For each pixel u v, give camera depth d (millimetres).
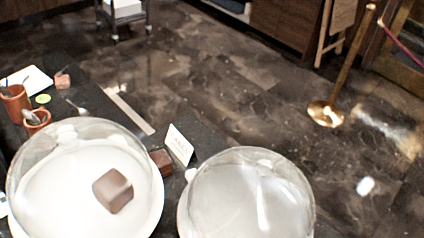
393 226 1605
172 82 2342
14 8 2586
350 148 2045
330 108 2226
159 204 441
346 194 1746
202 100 2225
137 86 2252
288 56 2882
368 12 1719
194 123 744
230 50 2820
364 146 2077
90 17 3009
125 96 2151
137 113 2037
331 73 2758
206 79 2427
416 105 2571
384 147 2096
